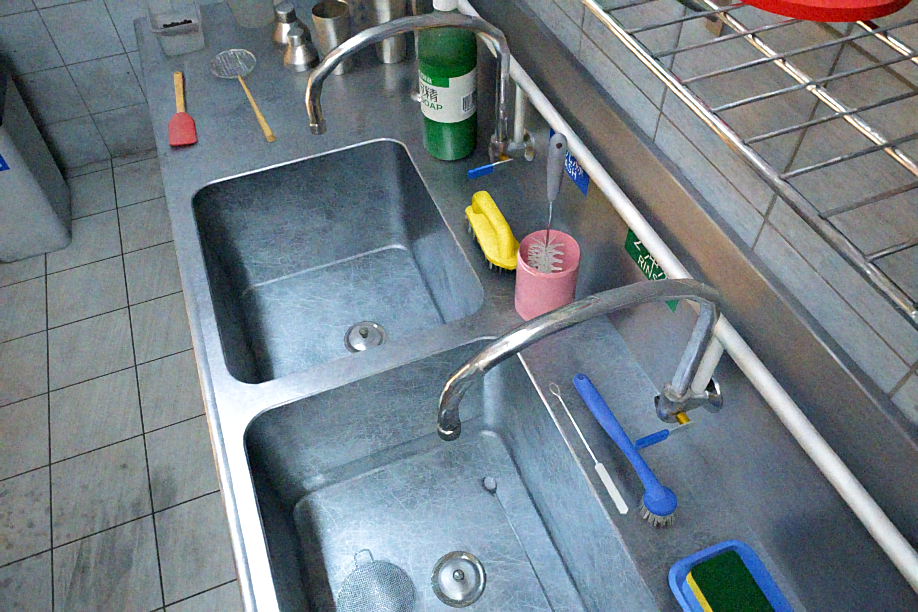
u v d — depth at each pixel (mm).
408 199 1514
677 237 862
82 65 2452
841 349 671
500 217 1159
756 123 700
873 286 270
